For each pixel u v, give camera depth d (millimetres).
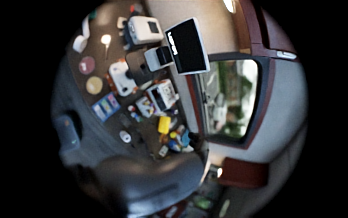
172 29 155
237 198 891
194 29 135
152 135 620
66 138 307
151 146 615
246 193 705
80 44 118
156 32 363
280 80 237
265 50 93
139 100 482
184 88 687
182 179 51
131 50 397
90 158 646
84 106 644
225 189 2450
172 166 55
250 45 113
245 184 549
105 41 249
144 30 301
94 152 725
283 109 286
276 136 393
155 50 200
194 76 562
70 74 398
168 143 786
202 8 243
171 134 760
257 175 544
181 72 227
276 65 217
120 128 411
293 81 169
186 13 300
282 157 346
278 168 333
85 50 176
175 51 194
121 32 300
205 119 812
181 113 877
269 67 251
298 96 168
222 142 820
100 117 307
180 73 231
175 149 793
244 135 655
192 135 153
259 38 86
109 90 343
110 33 251
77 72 176
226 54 362
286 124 296
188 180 55
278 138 383
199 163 68
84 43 144
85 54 184
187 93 702
